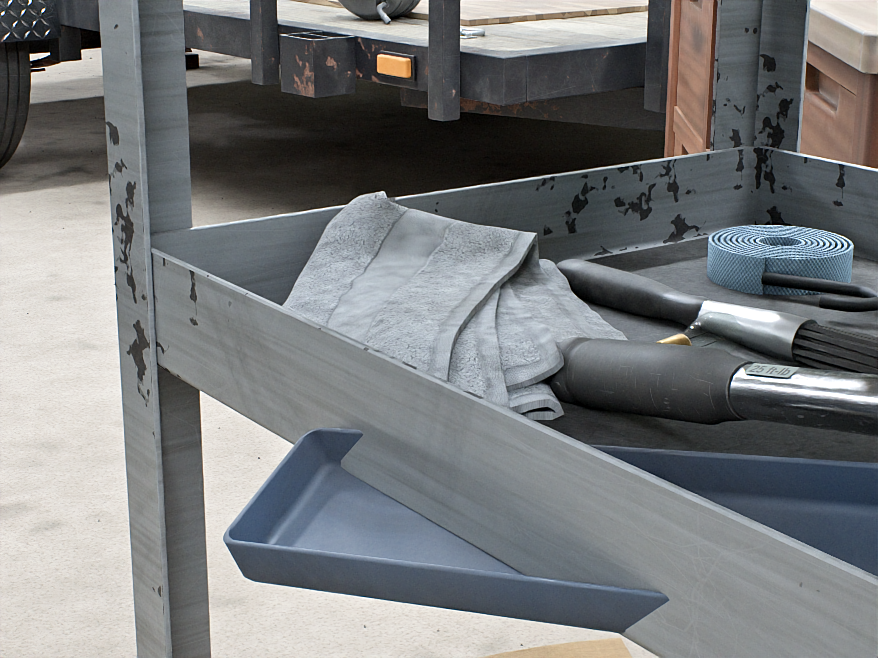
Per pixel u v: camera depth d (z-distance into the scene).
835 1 1.380
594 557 0.565
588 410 0.765
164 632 0.887
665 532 0.531
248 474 2.063
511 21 2.951
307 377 0.713
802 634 0.487
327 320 0.823
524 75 2.520
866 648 0.466
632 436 0.732
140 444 0.869
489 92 2.525
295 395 0.725
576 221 1.032
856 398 0.612
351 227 0.900
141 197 0.814
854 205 1.051
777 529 0.575
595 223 1.042
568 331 0.829
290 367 0.724
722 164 1.097
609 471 0.550
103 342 2.601
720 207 1.107
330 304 0.841
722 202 1.107
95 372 2.455
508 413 0.594
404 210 0.918
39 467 2.084
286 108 4.857
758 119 1.114
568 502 0.572
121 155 0.825
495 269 0.890
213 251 0.882
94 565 1.804
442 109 2.562
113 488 2.017
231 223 0.885
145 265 0.825
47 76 5.494
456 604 0.598
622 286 0.919
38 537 1.875
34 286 2.924
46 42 3.924
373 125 4.573
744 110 1.103
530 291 0.892
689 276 1.000
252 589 1.747
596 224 1.043
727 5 1.070
